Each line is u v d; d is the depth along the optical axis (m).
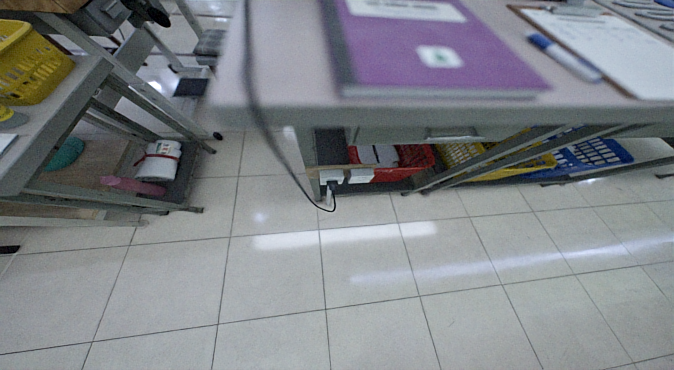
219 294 0.757
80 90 0.460
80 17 0.496
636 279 0.939
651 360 0.778
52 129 0.404
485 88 0.142
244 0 0.197
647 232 1.080
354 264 0.857
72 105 0.442
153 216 0.881
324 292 0.794
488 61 0.163
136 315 0.702
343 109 0.144
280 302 0.762
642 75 0.200
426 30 0.182
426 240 0.941
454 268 0.887
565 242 1.003
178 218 0.887
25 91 0.428
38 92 0.415
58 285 0.725
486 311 0.812
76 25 0.512
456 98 0.153
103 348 0.652
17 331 0.654
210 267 0.800
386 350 0.718
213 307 0.734
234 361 0.665
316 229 0.919
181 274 0.778
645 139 1.505
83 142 0.805
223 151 1.092
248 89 0.126
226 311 0.732
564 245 0.994
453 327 0.773
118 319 0.692
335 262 0.854
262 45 0.168
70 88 0.449
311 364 0.679
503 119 0.180
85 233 0.821
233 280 0.784
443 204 1.050
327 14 0.180
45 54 0.431
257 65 0.153
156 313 0.710
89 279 0.743
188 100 1.267
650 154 1.420
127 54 0.961
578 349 0.774
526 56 0.204
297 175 1.058
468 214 1.034
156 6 0.933
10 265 0.742
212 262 0.810
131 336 0.674
